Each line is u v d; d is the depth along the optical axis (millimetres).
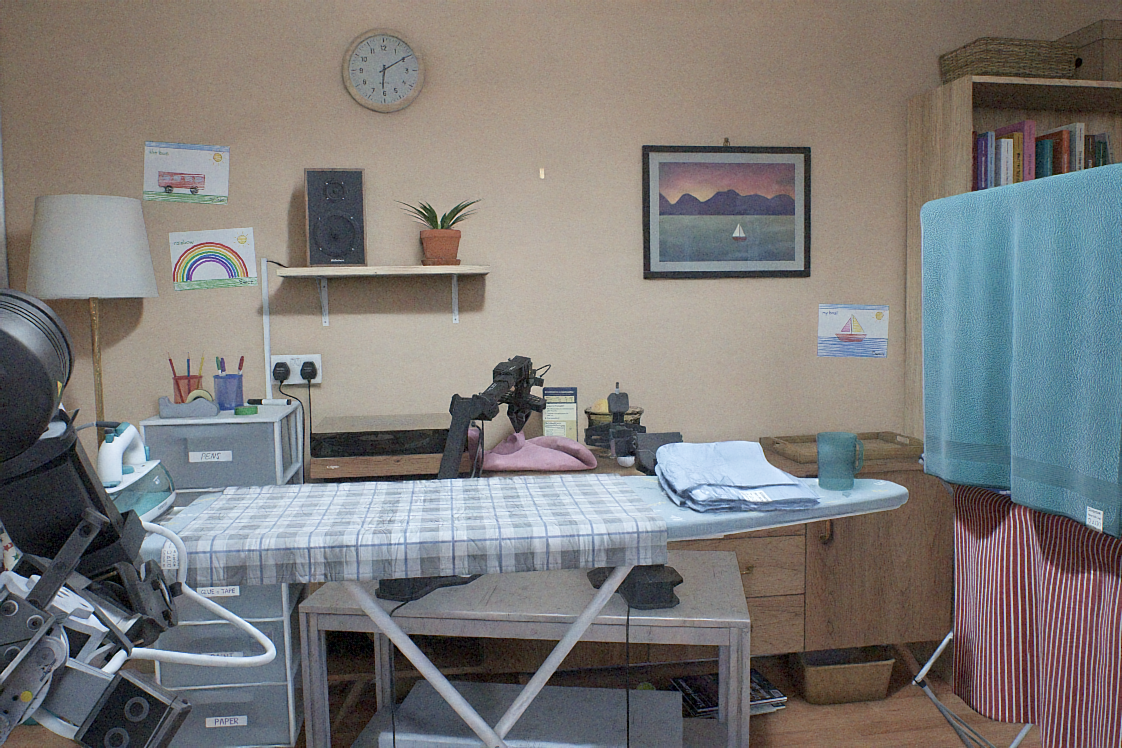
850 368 2920
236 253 2642
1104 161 2625
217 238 2631
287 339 2682
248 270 2650
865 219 2887
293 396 2650
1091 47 2659
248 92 2611
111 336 2614
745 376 2875
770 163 2817
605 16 2728
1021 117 2892
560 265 2770
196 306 2640
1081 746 1217
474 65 2689
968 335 1378
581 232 2771
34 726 2487
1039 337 1207
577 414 2814
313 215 2450
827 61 2829
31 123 2538
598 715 2021
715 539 2434
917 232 2823
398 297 2714
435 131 2690
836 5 2819
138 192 2593
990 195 1318
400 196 2692
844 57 2835
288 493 1410
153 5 2556
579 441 2822
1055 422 1184
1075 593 1220
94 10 2536
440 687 1308
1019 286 1246
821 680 2562
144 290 2366
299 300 2677
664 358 2836
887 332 2926
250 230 2642
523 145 2727
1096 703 1184
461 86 2689
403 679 2667
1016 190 1255
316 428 2713
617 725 1971
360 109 2656
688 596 1854
